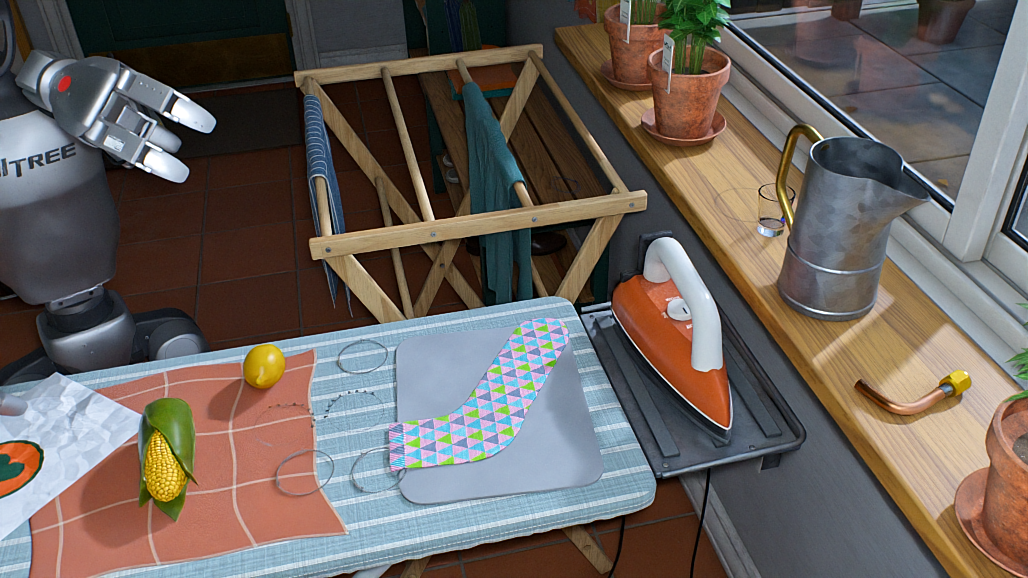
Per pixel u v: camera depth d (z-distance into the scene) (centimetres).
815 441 144.9
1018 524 75.2
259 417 104.7
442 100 277.4
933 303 108.6
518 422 102.5
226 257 291.0
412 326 118.2
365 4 394.5
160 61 388.6
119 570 88.2
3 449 101.8
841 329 105.0
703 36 133.5
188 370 112.1
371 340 115.6
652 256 111.0
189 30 385.1
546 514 92.8
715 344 100.2
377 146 351.1
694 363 101.9
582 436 100.8
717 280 174.0
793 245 105.4
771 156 139.3
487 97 278.0
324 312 266.1
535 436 101.0
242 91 396.7
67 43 373.9
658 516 202.2
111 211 131.3
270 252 292.7
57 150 121.1
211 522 92.6
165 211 315.3
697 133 142.2
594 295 242.7
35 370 139.6
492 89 276.8
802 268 104.6
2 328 263.8
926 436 91.0
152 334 147.6
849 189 96.4
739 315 166.4
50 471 98.8
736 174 135.1
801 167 136.3
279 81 403.7
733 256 117.7
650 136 145.8
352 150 183.1
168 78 393.6
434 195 319.5
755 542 176.1
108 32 376.9
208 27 386.2
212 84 399.7
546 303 121.4
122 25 377.7
